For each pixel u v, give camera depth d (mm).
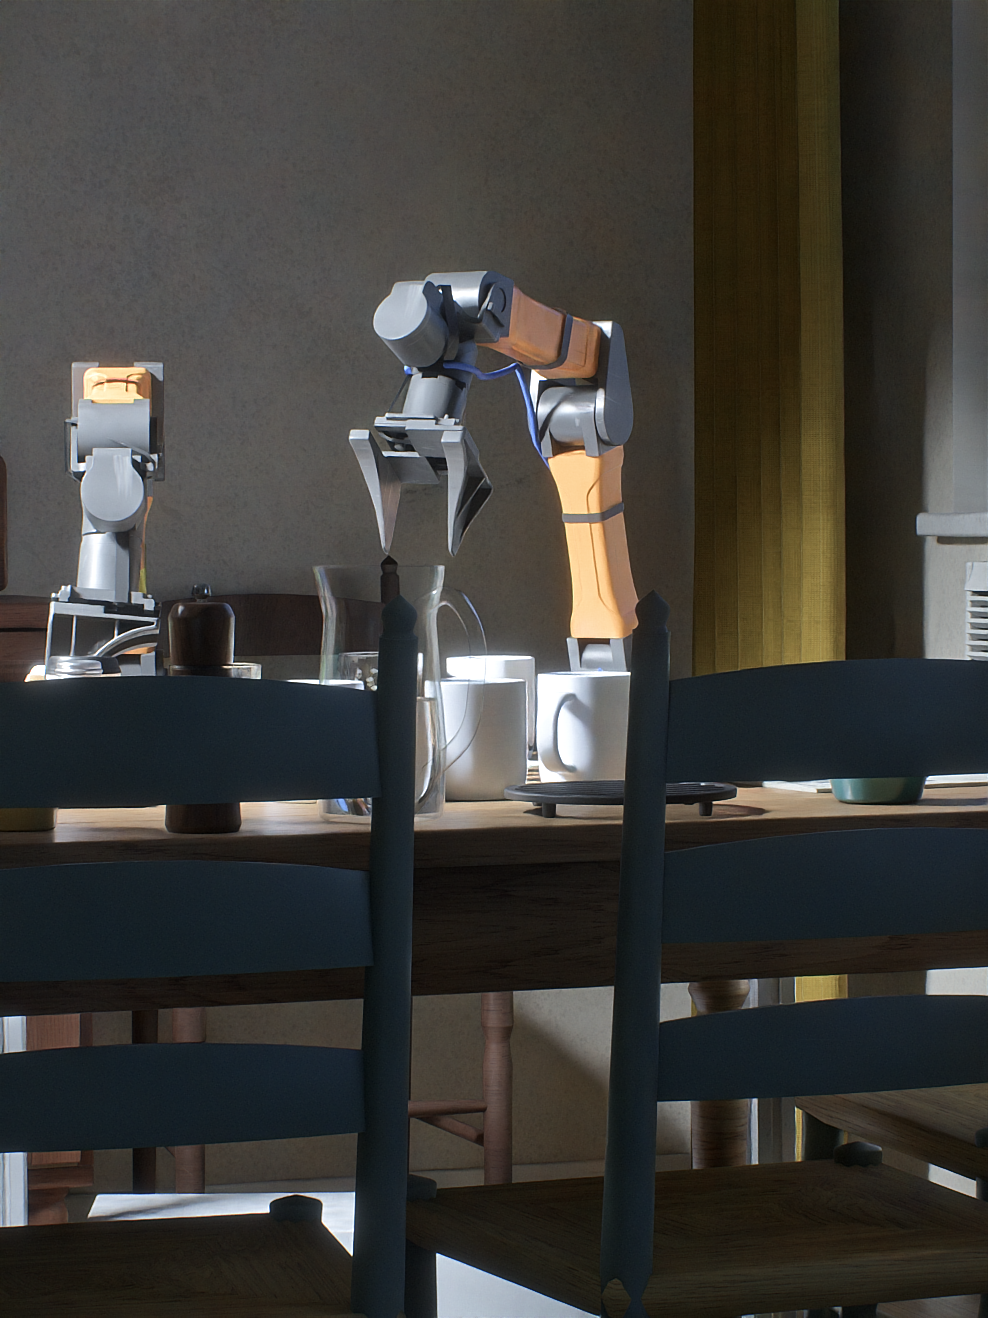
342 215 5204
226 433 5158
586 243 5328
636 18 5342
